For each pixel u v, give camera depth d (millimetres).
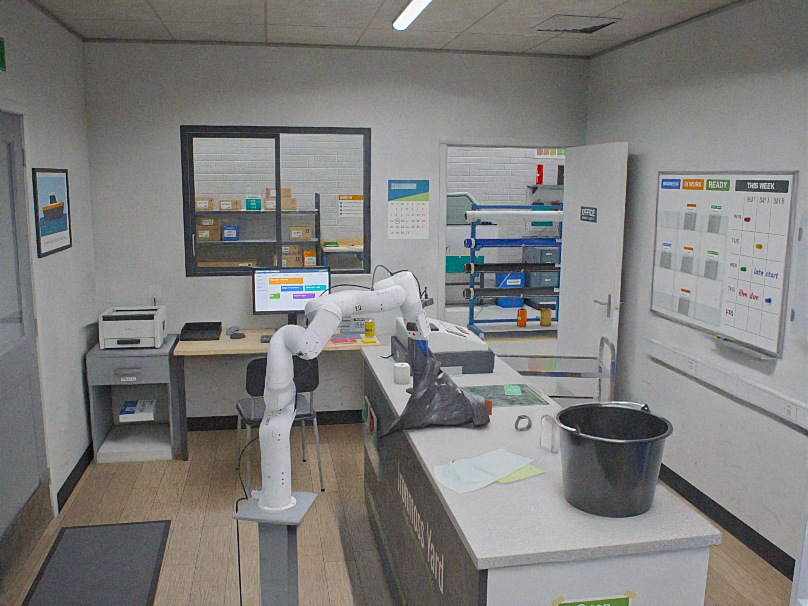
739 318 3592
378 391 3319
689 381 4073
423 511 2366
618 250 4517
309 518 3860
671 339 4253
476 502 1987
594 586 1787
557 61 5203
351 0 3655
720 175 3715
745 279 3538
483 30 4375
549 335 8471
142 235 4891
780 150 3278
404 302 2485
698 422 3990
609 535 1800
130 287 4934
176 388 4840
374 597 3126
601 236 4738
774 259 3322
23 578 3211
